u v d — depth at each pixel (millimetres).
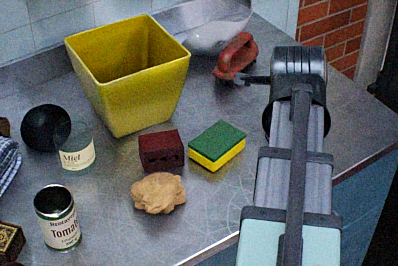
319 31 1921
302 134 559
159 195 959
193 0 1397
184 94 1245
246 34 1275
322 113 651
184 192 1010
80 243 941
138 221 980
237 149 1096
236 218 988
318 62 720
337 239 501
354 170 1095
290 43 1403
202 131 1155
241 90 1257
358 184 1170
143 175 1062
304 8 1807
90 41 1147
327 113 673
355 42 2088
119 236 955
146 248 937
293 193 504
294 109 597
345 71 2159
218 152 1057
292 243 463
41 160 1088
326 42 1981
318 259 485
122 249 934
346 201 1184
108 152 1107
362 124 1177
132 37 1195
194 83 1274
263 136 1146
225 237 957
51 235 892
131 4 1313
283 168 576
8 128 1137
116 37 1175
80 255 922
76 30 1266
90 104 1217
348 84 1280
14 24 1162
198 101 1227
